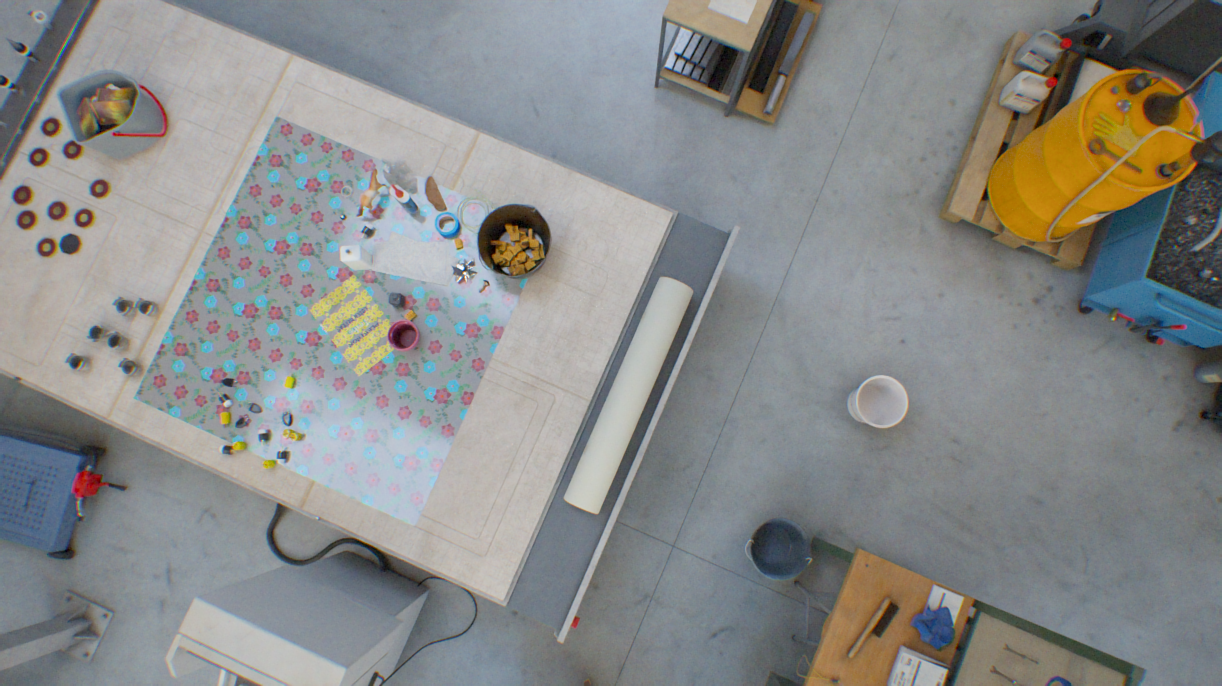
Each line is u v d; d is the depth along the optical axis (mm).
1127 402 4342
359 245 3463
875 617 3341
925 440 4319
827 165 4517
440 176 3685
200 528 4270
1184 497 4275
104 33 3782
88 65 3762
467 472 3513
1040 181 3849
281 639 2751
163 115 3718
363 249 3505
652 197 4496
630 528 4265
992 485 4287
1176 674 4158
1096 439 4317
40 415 4349
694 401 4350
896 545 4249
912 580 3390
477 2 4649
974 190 4348
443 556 3467
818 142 4534
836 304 4415
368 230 3614
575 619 3703
